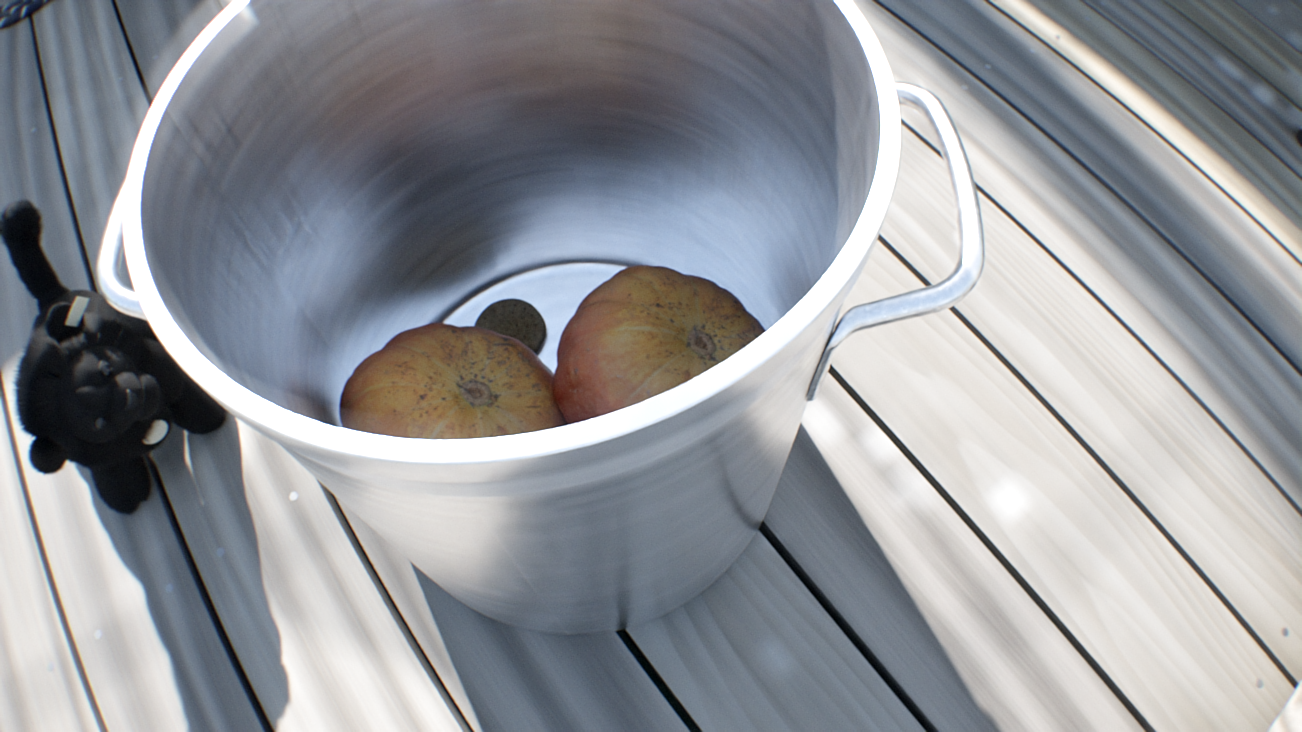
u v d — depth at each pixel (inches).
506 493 11.89
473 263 28.40
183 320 12.42
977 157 33.89
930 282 30.61
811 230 19.89
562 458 10.59
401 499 12.62
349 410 21.11
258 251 17.95
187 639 23.77
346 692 23.26
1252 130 35.68
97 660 23.21
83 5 40.92
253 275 17.67
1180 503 26.19
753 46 18.48
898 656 23.93
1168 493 26.39
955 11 38.95
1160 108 36.03
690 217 26.28
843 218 16.79
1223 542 25.43
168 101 13.75
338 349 23.06
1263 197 33.44
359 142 20.72
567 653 24.02
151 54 37.94
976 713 23.00
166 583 24.65
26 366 19.75
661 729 22.94
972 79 36.38
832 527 25.97
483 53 21.02
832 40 15.57
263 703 22.95
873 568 25.30
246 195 17.17
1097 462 27.40
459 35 20.20
